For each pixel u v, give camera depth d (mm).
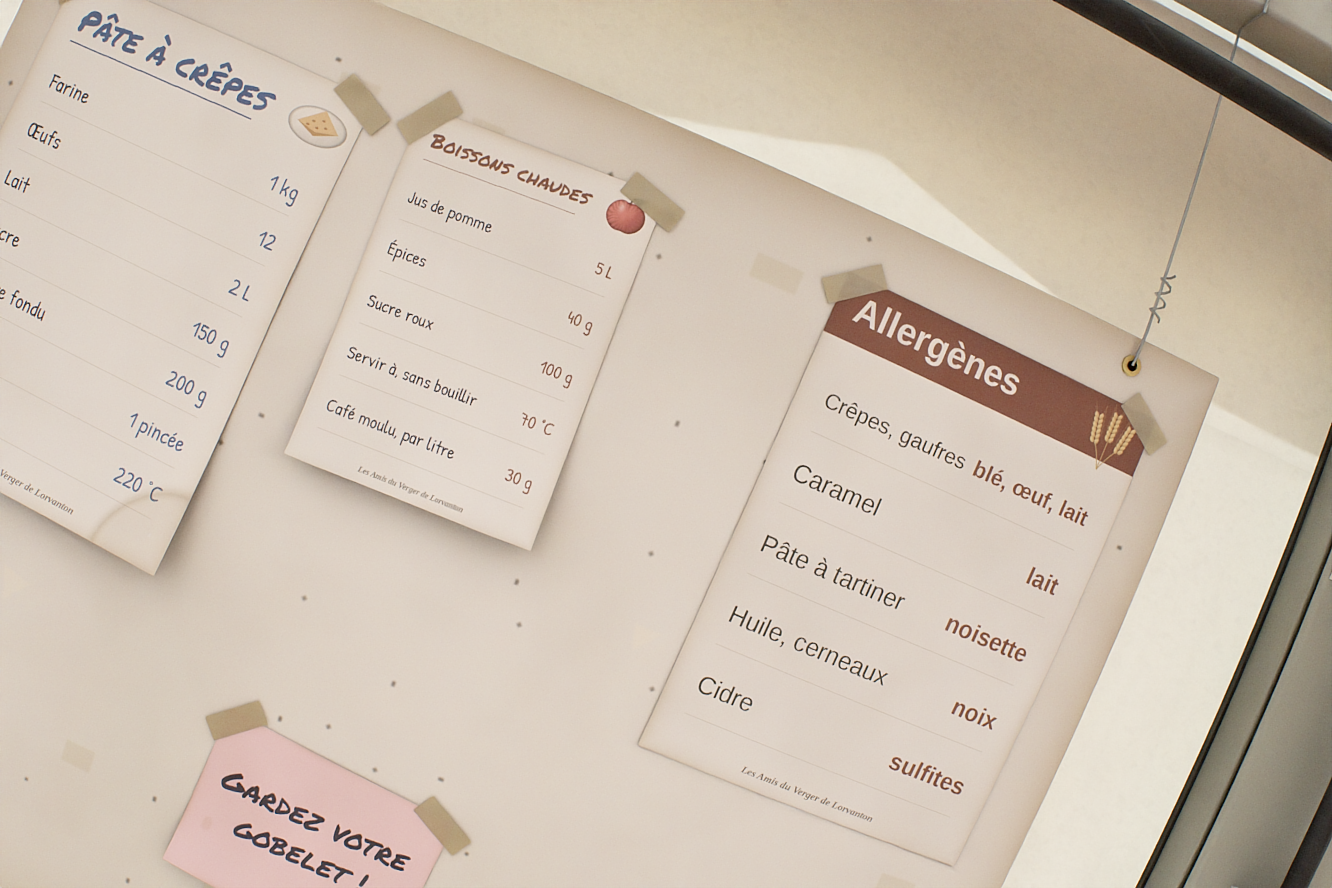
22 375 634
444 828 657
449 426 650
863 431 667
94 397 638
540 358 656
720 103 684
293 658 652
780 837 671
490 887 661
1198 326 699
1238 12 658
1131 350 677
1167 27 563
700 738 665
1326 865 655
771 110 686
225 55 640
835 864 673
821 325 666
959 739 675
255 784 650
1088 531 677
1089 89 692
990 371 671
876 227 666
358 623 654
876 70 688
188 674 648
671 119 683
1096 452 676
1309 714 651
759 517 665
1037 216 694
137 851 648
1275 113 567
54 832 644
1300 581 674
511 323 654
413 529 654
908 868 676
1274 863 652
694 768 667
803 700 668
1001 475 672
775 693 667
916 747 673
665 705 664
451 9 675
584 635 661
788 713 668
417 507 654
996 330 672
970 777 676
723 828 669
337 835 654
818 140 688
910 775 673
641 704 664
